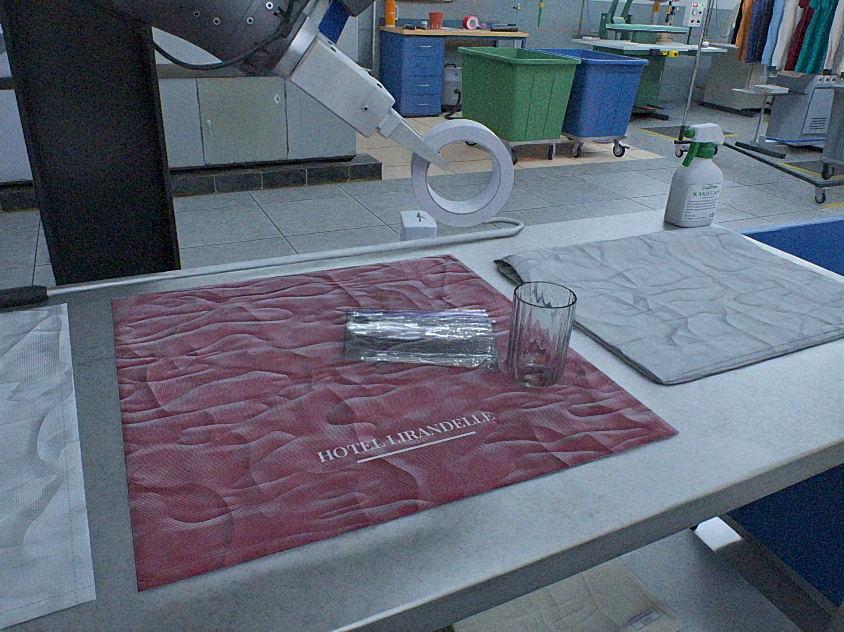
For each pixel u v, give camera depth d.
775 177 5.268
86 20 1.003
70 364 0.702
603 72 5.094
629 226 1.219
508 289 0.937
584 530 0.524
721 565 1.320
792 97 6.032
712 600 1.241
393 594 0.460
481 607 0.492
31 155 0.966
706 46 7.146
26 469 0.551
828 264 1.582
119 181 1.126
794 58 4.660
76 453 0.573
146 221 1.175
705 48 7.081
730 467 0.602
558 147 5.841
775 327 0.845
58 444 0.582
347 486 0.555
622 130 5.465
